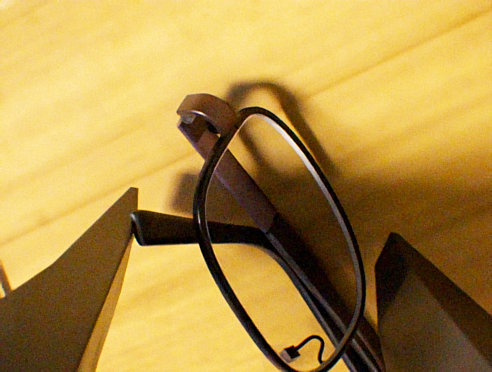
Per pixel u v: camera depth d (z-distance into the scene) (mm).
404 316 179
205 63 176
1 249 207
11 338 126
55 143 189
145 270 208
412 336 175
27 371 120
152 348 223
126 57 176
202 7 169
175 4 169
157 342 222
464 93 176
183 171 191
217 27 171
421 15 167
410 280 177
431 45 171
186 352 223
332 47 172
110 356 225
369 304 210
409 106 179
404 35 170
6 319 130
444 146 184
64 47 175
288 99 179
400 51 172
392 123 181
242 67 176
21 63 178
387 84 176
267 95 179
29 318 132
